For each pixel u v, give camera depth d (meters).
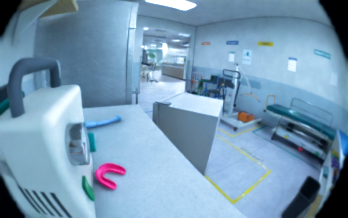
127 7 0.634
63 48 0.552
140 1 2.771
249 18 2.863
